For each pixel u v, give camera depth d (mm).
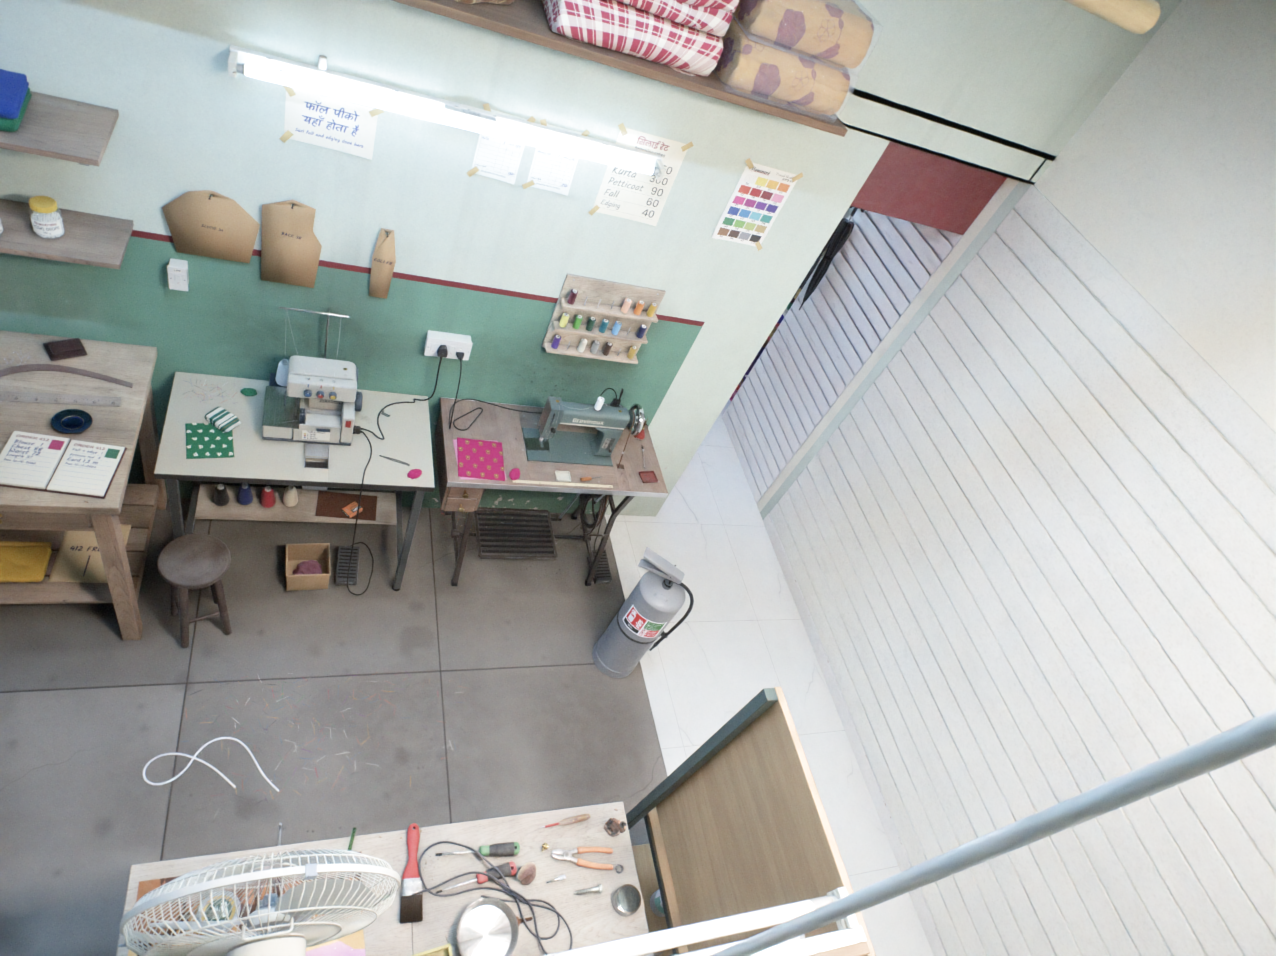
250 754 2661
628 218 2592
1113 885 2438
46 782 2408
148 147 2084
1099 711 2511
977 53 2399
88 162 1840
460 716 3020
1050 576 2702
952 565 3107
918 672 3242
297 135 2143
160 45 1903
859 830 3327
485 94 2169
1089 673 2550
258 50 1958
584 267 2717
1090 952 2494
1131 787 520
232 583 3037
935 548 3194
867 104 2455
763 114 2404
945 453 3174
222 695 2757
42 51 1859
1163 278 2413
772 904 1636
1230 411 2206
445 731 2962
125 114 2008
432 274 2601
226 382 2718
